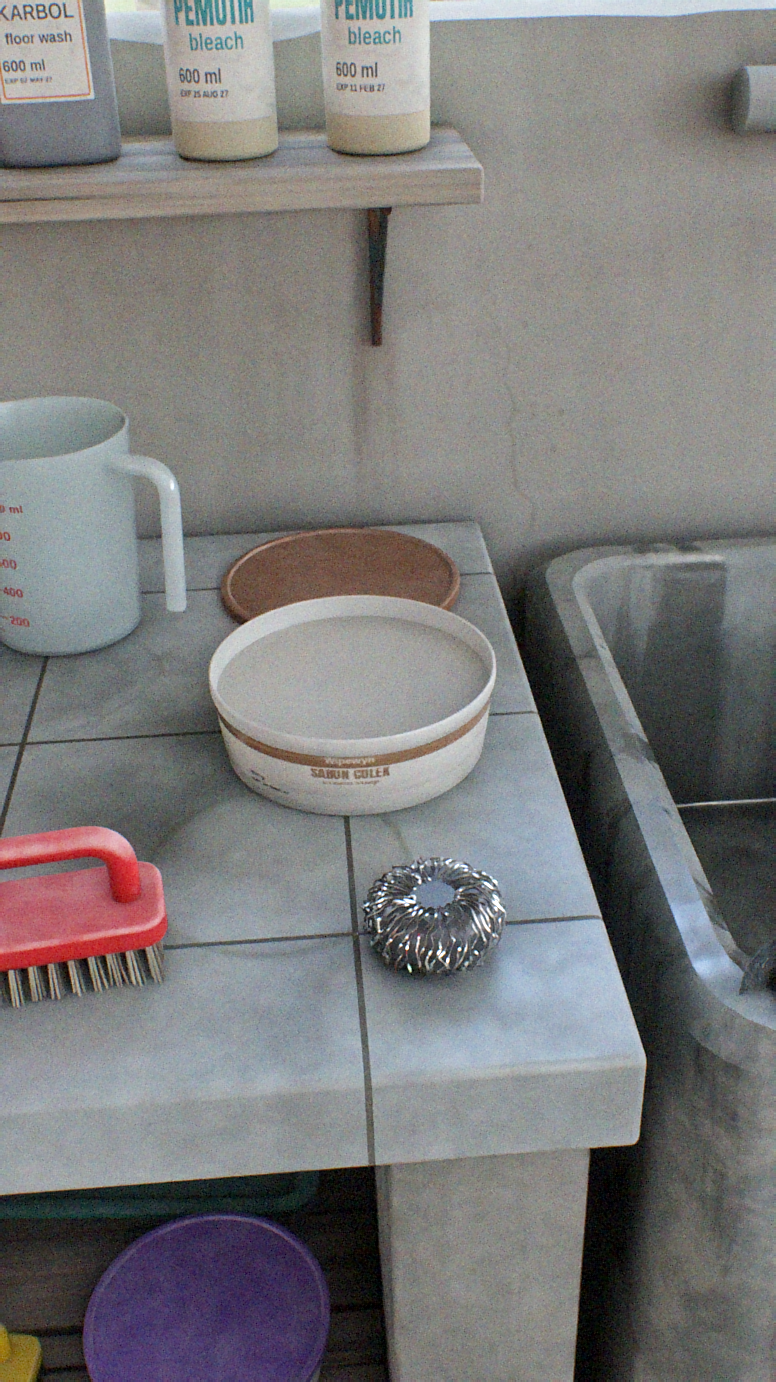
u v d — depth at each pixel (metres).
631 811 0.832
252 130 0.876
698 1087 0.701
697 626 1.153
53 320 1.047
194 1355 0.983
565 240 1.046
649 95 0.998
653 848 0.799
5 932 0.661
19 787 0.833
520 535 1.171
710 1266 0.753
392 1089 0.632
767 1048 0.673
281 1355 0.982
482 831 0.784
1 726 0.892
